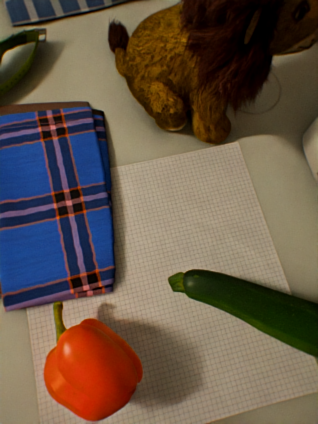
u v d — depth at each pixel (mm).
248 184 396
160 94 352
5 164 365
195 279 329
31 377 329
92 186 367
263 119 423
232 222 382
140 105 418
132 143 403
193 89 332
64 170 370
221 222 381
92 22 447
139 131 408
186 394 331
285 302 318
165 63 331
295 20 262
